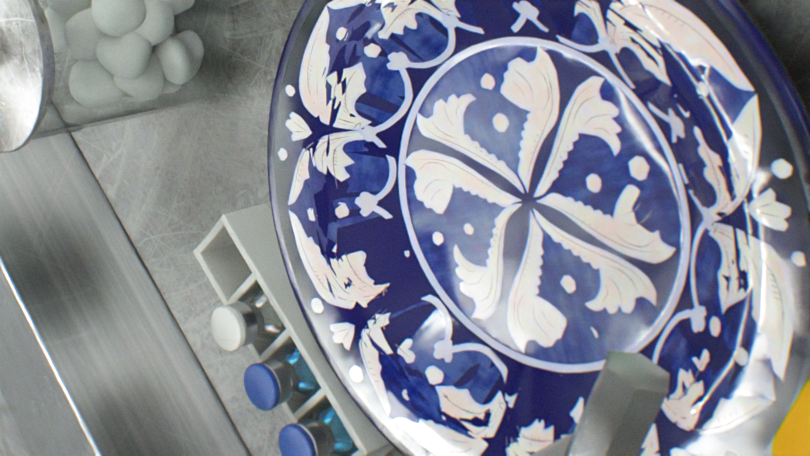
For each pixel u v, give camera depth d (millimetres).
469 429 521
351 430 574
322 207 564
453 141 527
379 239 557
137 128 717
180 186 695
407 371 544
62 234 726
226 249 648
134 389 684
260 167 642
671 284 461
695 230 447
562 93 483
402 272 553
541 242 503
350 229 561
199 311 701
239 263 646
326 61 545
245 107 643
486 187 519
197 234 691
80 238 730
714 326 435
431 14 509
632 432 192
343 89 545
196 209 688
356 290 559
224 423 695
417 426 540
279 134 573
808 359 403
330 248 564
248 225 621
